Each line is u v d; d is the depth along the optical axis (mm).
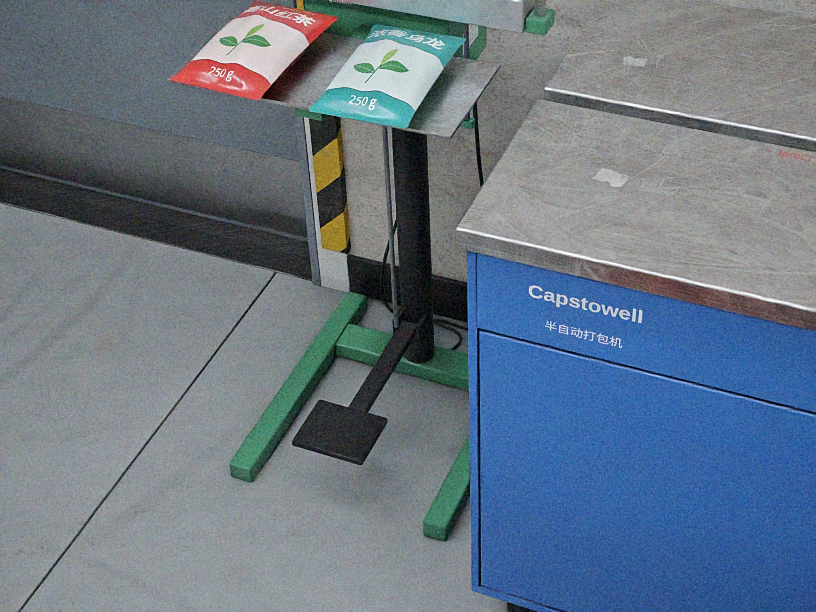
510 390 1683
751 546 1686
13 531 2229
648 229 1526
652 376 1577
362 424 2176
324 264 2614
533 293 1570
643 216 1544
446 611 2080
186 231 2801
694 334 1513
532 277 1555
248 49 1783
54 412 2428
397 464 2305
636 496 1711
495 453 1766
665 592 1803
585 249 1504
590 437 1679
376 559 2158
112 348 2547
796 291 1439
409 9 1837
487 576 1933
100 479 2306
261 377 2474
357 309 2552
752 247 1496
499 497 1817
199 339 2556
